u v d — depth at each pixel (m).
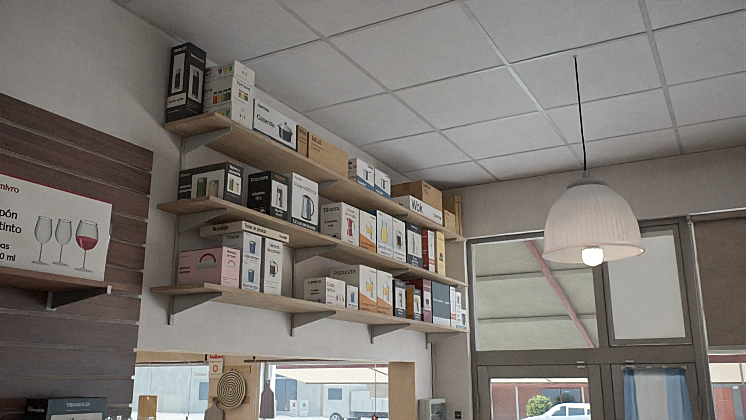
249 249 2.598
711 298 3.940
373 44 2.801
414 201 4.075
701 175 4.105
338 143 3.846
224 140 2.741
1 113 2.010
